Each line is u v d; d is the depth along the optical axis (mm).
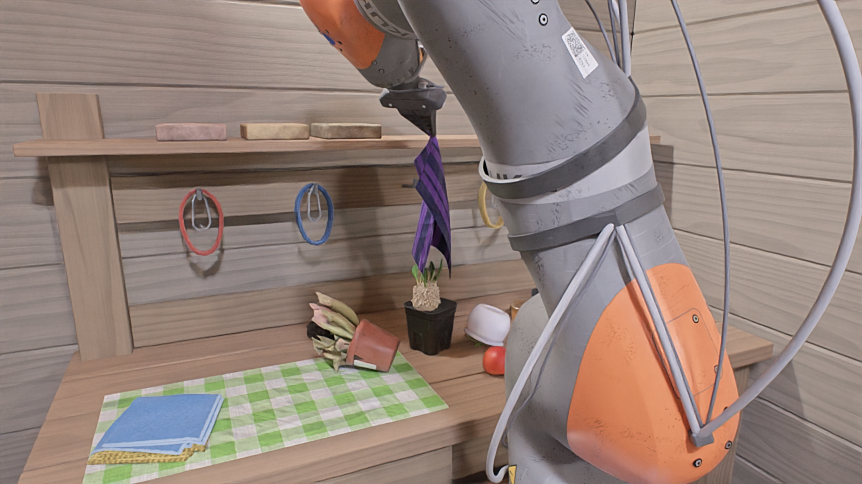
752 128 1190
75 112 934
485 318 1072
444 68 401
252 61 1097
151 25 1011
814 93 1072
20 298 1027
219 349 1088
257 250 1191
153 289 1121
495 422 870
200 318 1124
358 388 937
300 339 1138
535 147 399
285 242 1212
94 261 1000
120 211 1016
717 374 382
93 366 1011
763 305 1206
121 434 772
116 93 1013
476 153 1360
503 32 357
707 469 437
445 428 830
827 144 1055
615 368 418
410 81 833
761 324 1216
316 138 1065
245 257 1184
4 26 923
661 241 426
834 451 1097
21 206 993
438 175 978
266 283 1217
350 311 990
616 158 399
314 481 756
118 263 1018
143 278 1108
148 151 898
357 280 1251
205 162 1105
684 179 1365
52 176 942
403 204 1254
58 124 928
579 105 381
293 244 1226
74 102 930
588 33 1414
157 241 1102
